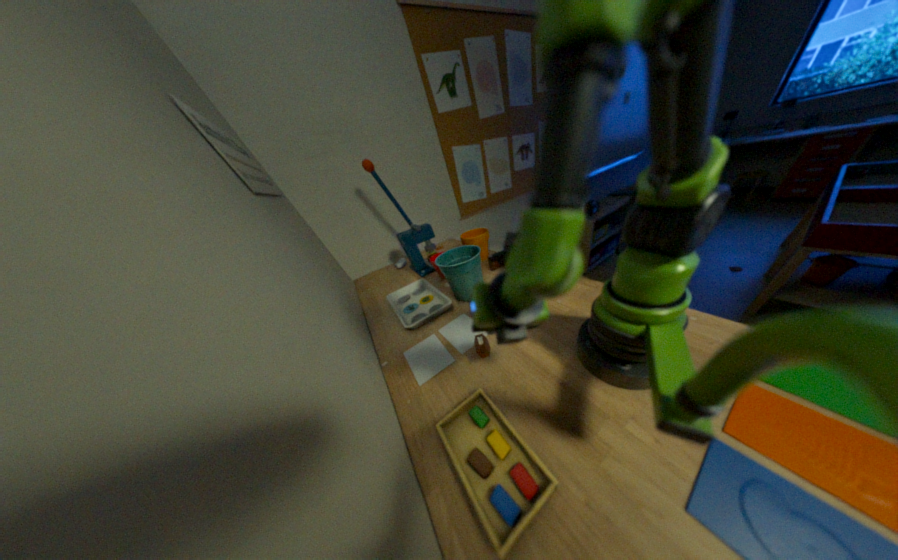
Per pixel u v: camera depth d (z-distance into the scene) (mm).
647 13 110
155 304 132
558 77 98
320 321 363
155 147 236
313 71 756
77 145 151
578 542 236
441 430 348
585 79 94
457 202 1295
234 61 655
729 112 2691
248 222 343
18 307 84
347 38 771
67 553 64
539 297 173
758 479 243
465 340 546
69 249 110
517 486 283
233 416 133
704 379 155
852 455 241
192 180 264
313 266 552
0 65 136
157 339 121
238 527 103
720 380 144
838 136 2096
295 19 689
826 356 74
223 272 210
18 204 103
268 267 308
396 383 481
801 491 229
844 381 299
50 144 134
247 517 109
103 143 173
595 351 381
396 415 422
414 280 942
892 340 59
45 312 89
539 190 126
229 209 309
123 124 210
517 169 1459
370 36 802
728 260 1919
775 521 216
